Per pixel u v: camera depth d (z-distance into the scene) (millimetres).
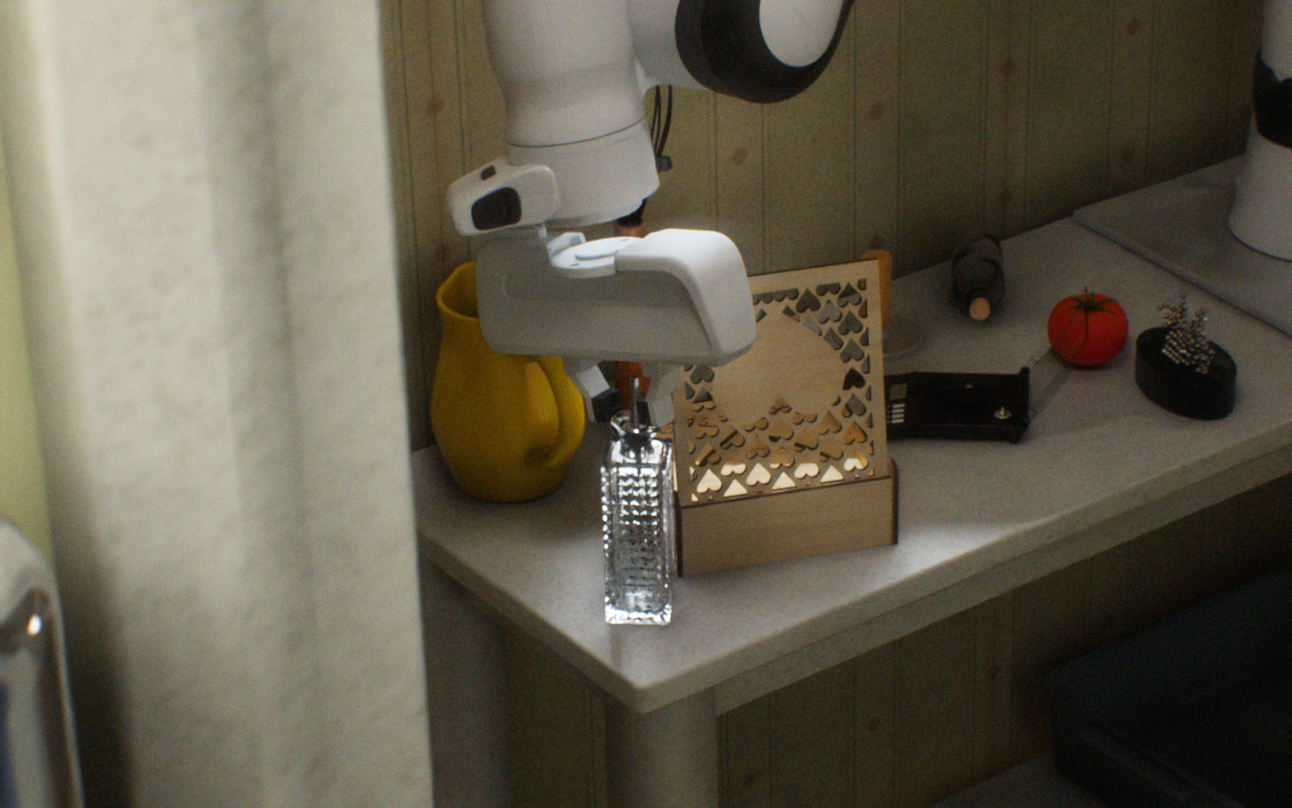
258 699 554
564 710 2639
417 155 2358
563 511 2350
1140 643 2913
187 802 553
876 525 2290
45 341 517
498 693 2464
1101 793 2842
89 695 546
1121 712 2926
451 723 2447
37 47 488
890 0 2567
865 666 2826
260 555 544
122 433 519
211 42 503
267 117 517
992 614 2897
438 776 2485
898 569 2270
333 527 555
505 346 2198
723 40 2037
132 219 505
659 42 2087
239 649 547
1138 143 2787
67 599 541
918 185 2656
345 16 521
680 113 2485
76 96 492
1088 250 2688
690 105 2488
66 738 461
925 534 2310
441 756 2471
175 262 513
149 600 533
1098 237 2708
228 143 512
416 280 2398
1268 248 2649
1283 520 3084
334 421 548
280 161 522
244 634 547
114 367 513
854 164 2607
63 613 545
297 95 520
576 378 2179
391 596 570
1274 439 2435
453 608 2407
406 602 572
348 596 563
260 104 515
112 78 495
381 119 533
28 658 446
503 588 2264
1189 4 2762
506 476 2340
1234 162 2804
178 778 550
